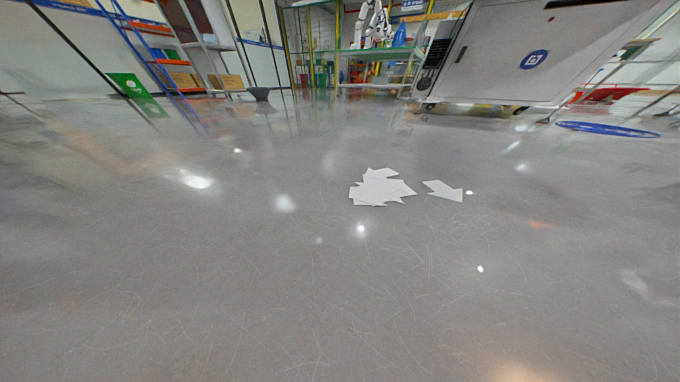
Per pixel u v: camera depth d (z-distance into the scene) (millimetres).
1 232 345
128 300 241
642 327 219
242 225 365
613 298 248
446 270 282
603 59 978
